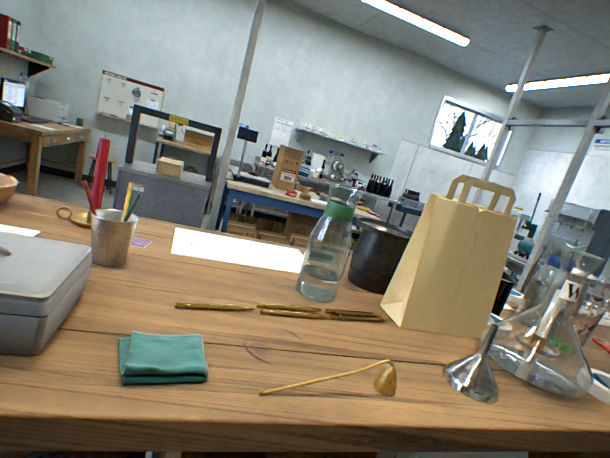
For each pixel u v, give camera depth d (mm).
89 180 4667
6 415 322
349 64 5546
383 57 5645
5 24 3375
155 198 2996
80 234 751
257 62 5212
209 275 732
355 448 444
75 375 385
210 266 779
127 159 3082
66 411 340
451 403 530
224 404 405
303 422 413
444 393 551
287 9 5107
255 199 3038
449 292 758
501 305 944
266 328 591
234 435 392
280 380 473
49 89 4683
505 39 4337
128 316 517
